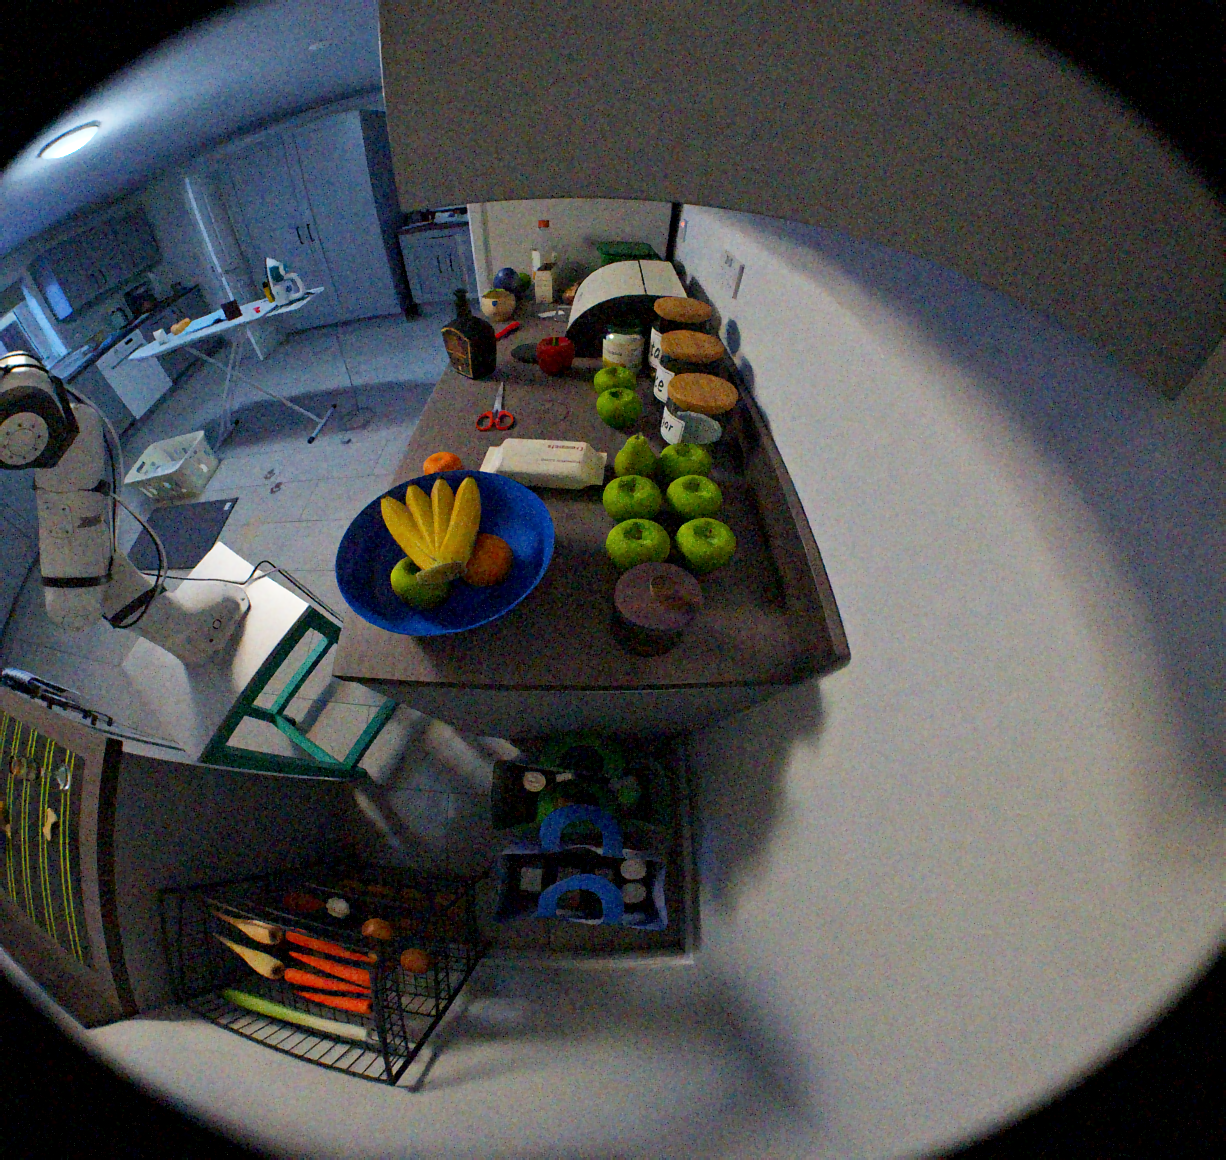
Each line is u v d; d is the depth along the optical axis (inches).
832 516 18.27
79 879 8.14
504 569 20.48
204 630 23.89
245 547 64.39
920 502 12.31
